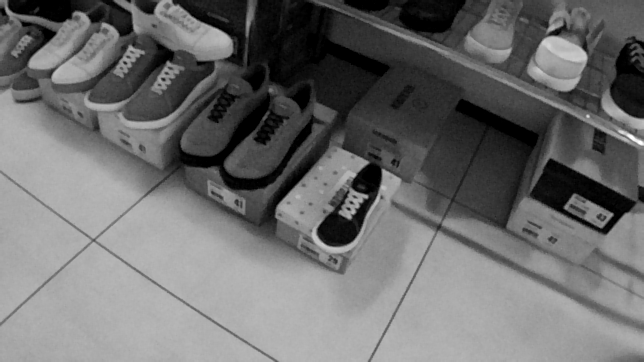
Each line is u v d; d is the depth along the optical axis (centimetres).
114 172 110.9
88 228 98.9
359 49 152.6
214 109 99.6
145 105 102.3
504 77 87.2
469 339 94.8
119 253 96.1
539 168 109.9
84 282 90.1
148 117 101.8
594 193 98.9
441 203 120.6
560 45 86.9
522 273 108.8
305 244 101.2
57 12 127.7
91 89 105.5
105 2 115.6
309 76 150.6
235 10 122.5
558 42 87.6
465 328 96.4
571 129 109.0
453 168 130.7
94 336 83.0
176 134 111.6
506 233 116.9
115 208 103.7
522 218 113.0
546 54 86.8
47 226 97.3
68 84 106.5
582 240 107.6
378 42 147.8
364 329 93.1
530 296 104.4
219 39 106.3
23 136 114.2
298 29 144.2
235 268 98.3
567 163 99.3
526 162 138.1
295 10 136.5
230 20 120.9
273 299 94.7
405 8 95.4
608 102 86.2
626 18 107.6
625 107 82.6
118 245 97.3
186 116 111.2
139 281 92.5
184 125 112.1
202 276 95.7
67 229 97.8
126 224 101.3
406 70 138.4
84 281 90.2
